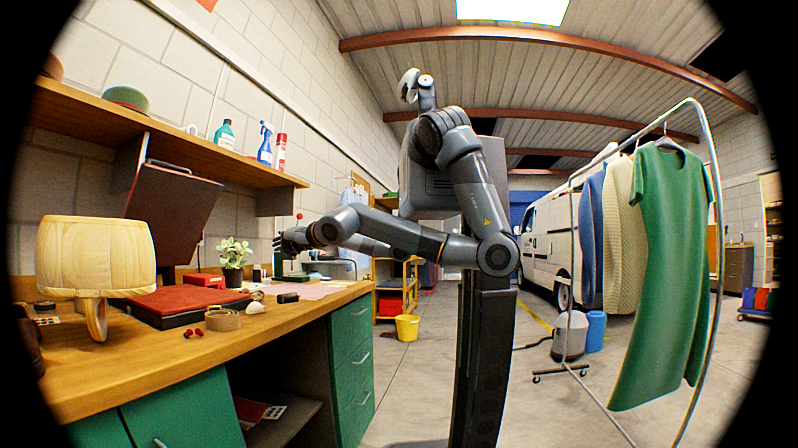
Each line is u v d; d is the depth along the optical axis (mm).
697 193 591
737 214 2132
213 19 893
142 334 366
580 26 1861
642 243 854
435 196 667
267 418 730
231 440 383
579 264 2917
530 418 1304
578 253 2948
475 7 1969
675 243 626
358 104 3239
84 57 324
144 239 347
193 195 681
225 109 1153
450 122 546
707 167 1632
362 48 2530
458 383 836
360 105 3317
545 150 5767
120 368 220
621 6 1324
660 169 647
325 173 2394
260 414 741
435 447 895
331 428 908
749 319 1075
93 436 113
